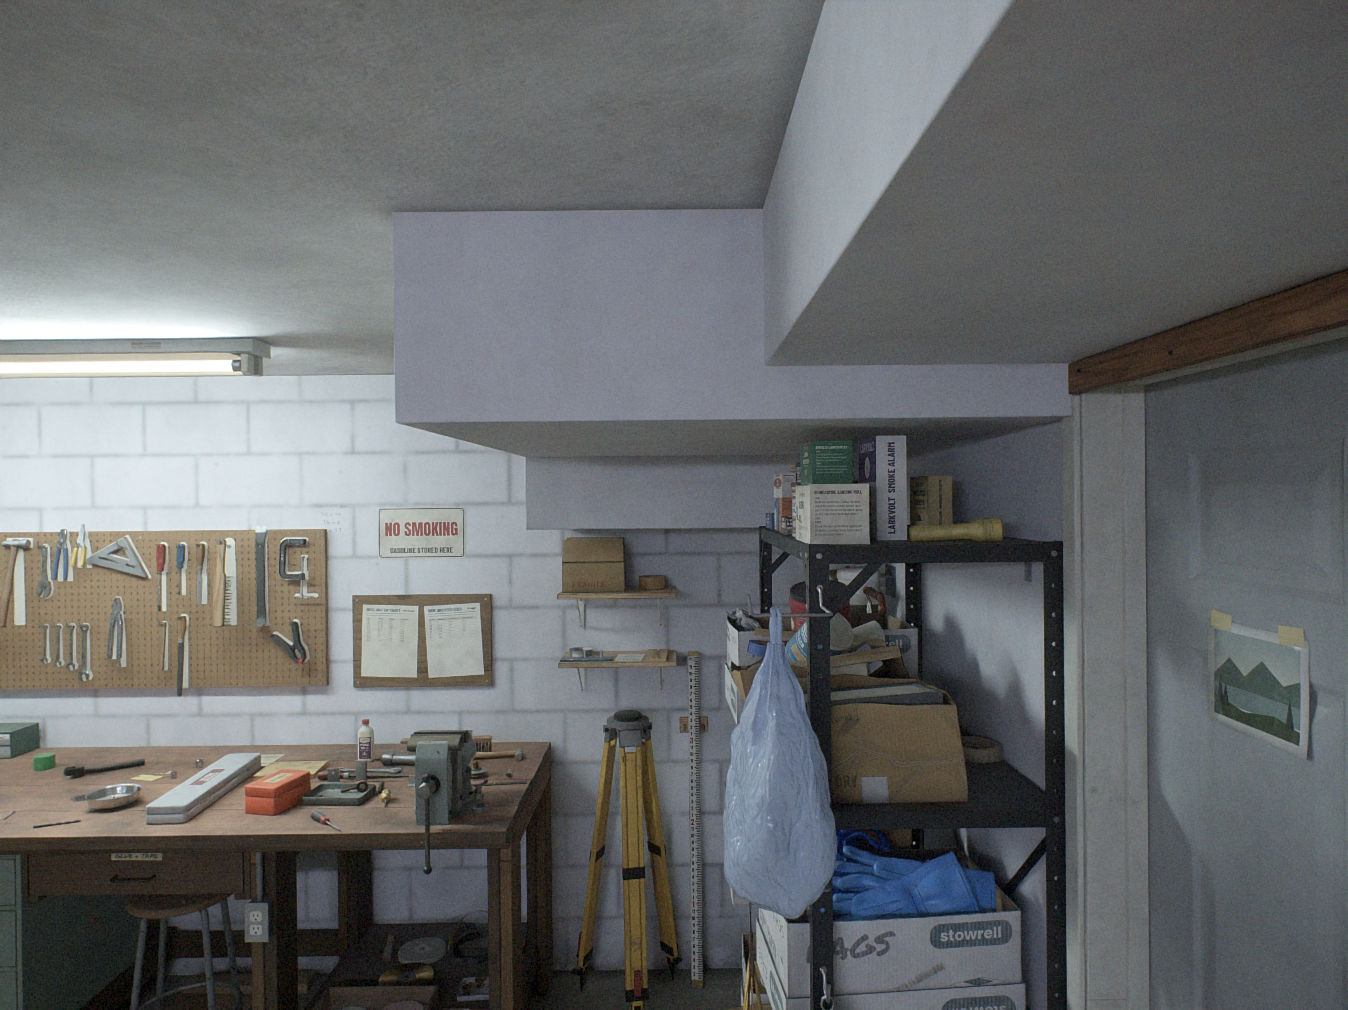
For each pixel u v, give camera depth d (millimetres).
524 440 1913
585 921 3138
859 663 1783
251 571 3292
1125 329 1153
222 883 2523
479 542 3320
